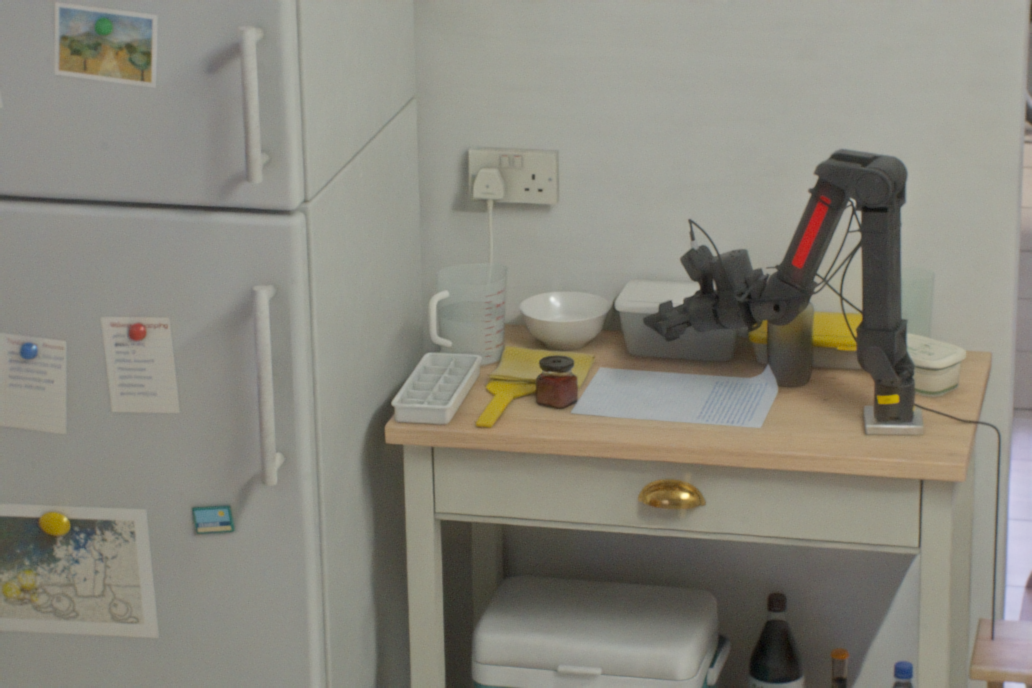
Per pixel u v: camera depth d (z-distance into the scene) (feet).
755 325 15.904
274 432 14.294
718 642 16.641
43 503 14.889
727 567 16.779
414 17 16.114
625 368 15.838
